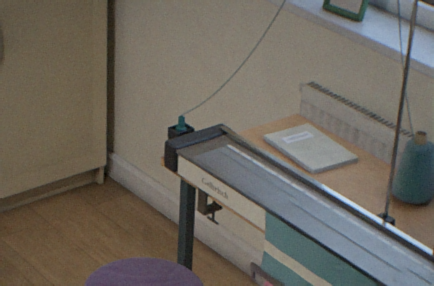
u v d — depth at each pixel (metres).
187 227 2.901
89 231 3.890
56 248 3.795
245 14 3.314
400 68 2.880
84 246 3.810
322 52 3.100
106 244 3.824
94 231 3.891
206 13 3.464
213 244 3.804
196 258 3.767
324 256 2.347
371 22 2.989
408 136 2.862
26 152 3.860
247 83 3.411
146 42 3.777
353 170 2.776
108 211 4.005
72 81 3.838
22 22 3.602
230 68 3.455
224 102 3.534
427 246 2.492
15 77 3.687
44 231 3.882
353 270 2.287
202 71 3.576
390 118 2.968
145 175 4.028
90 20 3.763
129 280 2.782
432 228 2.557
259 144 2.875
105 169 4.228
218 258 3.771
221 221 3.752
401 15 3.029
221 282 3.654
